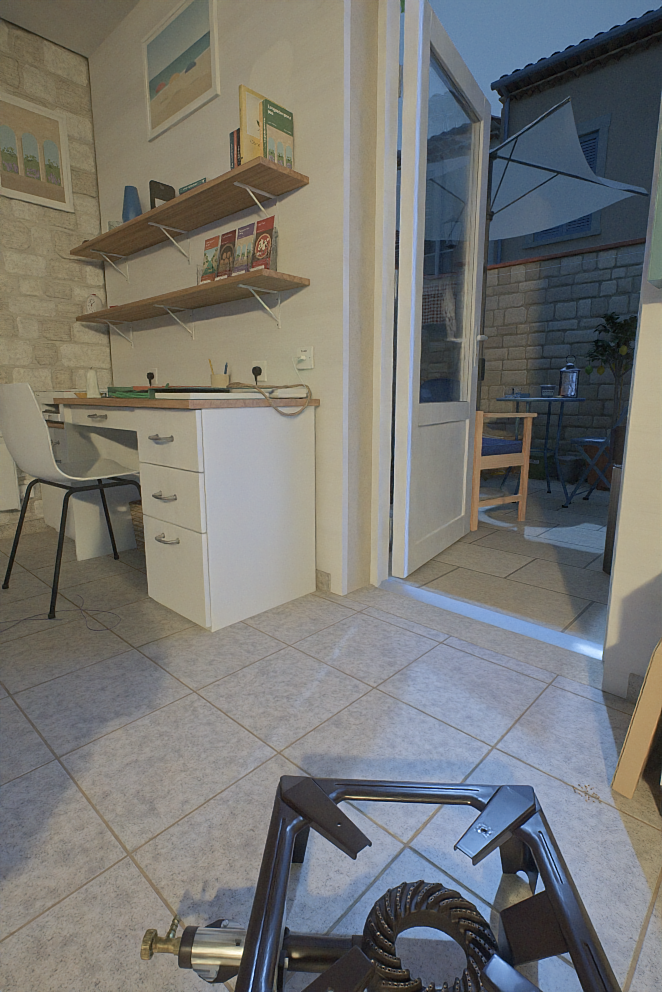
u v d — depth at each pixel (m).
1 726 1.181
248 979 0.523
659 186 1.016
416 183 1.814
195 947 0.617
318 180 1.750
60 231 2.736
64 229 2.755
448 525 2.470
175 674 1.400
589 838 0.884
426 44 1.772
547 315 4.567
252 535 1.720
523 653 1.513
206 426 1.535
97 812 0.940
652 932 0.730
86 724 1.188
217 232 2.167
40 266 2.681
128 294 2.769
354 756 1.084
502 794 0.755
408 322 1.892
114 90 2.586
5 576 2.005
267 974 0.529
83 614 1.773
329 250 1.758
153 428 1.692
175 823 0.916
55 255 2.738
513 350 4.818
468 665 1.447
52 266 2.726
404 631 1.653
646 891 0.790
